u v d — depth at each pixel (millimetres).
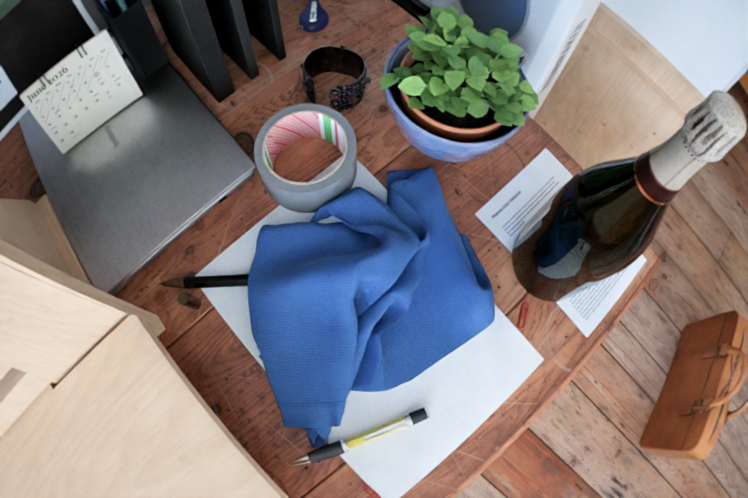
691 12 444
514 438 438
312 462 411
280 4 577
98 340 365
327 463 421
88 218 463
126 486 330
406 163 511
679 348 1193
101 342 362
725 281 1282
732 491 1060
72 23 511
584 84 668
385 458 424
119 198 470
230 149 489
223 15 452
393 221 460
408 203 491
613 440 1137
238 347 451
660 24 505
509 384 447
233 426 428
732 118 184
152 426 348
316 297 427
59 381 354
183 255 475
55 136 459
